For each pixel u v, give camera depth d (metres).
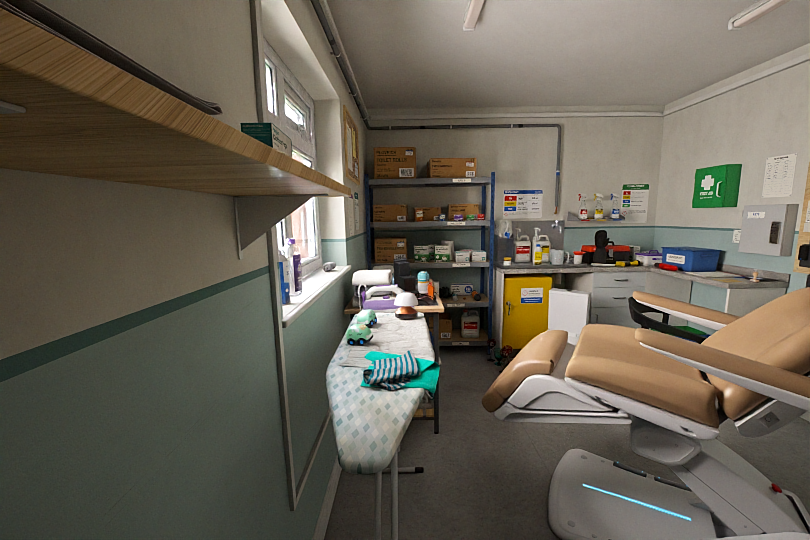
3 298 0.333
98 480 0.433
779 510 1.231
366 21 1.934
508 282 3.229
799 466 1.841
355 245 2.704
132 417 0.492
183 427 0.604
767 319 1.329
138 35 0.513
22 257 0.351
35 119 0.182
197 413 0.646
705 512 1.508
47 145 0.242
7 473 0.332
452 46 2.241
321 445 1.551
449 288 3.797
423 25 1.986
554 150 3.571
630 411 1.295
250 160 0.328
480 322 3.838
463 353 3.529
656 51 2.330
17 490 0.340
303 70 1.706
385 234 3.706
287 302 1.269
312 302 1.363
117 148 0.260
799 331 1.087
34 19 0.156
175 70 0.598
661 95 3.210
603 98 3.286
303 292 1.483
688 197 3.234
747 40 2.173
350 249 2.460
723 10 1.847
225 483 0.738
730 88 2.730
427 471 1.893
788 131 2.348
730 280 2.468
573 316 2.943
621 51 2.330
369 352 1.230
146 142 0.243
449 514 1.613
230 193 0.718
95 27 0.439
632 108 3.505
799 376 0.976
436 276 3.776
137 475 0.497
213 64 0.720
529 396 1.532
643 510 1.536
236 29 0.821
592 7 1.826
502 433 2.214
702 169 2.920
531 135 3.548
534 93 3.134
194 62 0.653
